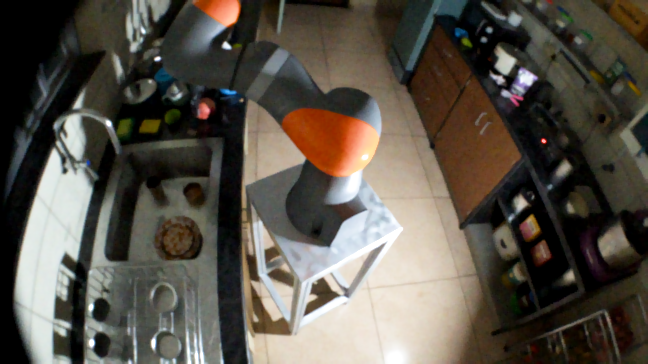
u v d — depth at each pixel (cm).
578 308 186.4
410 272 201.9
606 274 121.0
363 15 366.3
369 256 129.5
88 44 73.1
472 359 182.6
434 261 210.4
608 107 153.8
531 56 209.0
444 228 225.7
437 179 247.2
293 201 97.0
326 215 92.8
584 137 176.0
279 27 289.0
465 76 204.9
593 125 167.5
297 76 62.6
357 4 364.3
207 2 49.9
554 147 159.9
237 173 107.1
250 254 180.0
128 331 69.3
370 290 189.2
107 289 74.0
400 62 291.9
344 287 171.4
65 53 66.8
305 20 326.7
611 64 144.0
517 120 172.6
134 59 96.0
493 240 222.1
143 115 108.1
